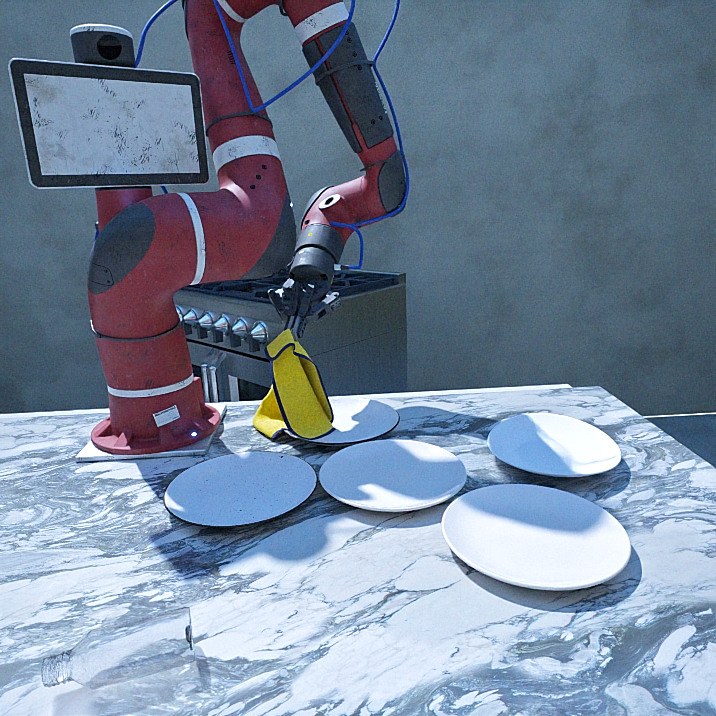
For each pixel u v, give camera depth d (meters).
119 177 0.836
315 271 0.963
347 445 0.905
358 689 0.462
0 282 2.805
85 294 2.841
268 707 0.449
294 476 0.793
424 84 2.651
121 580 0.605
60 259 2.789
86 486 0.807
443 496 0.714
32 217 2.729
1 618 0.556
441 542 0.649
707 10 2.622
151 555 0.645
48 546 0.669
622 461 0.820
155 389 0.894
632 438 0.892
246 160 0.884
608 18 2.612
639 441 0.881
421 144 2.723
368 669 0.481
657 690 0.451
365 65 0.920
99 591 0.589
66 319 2.871
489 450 0.870
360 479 0.782
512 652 0.493
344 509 0.724
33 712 0.452
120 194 0.834
